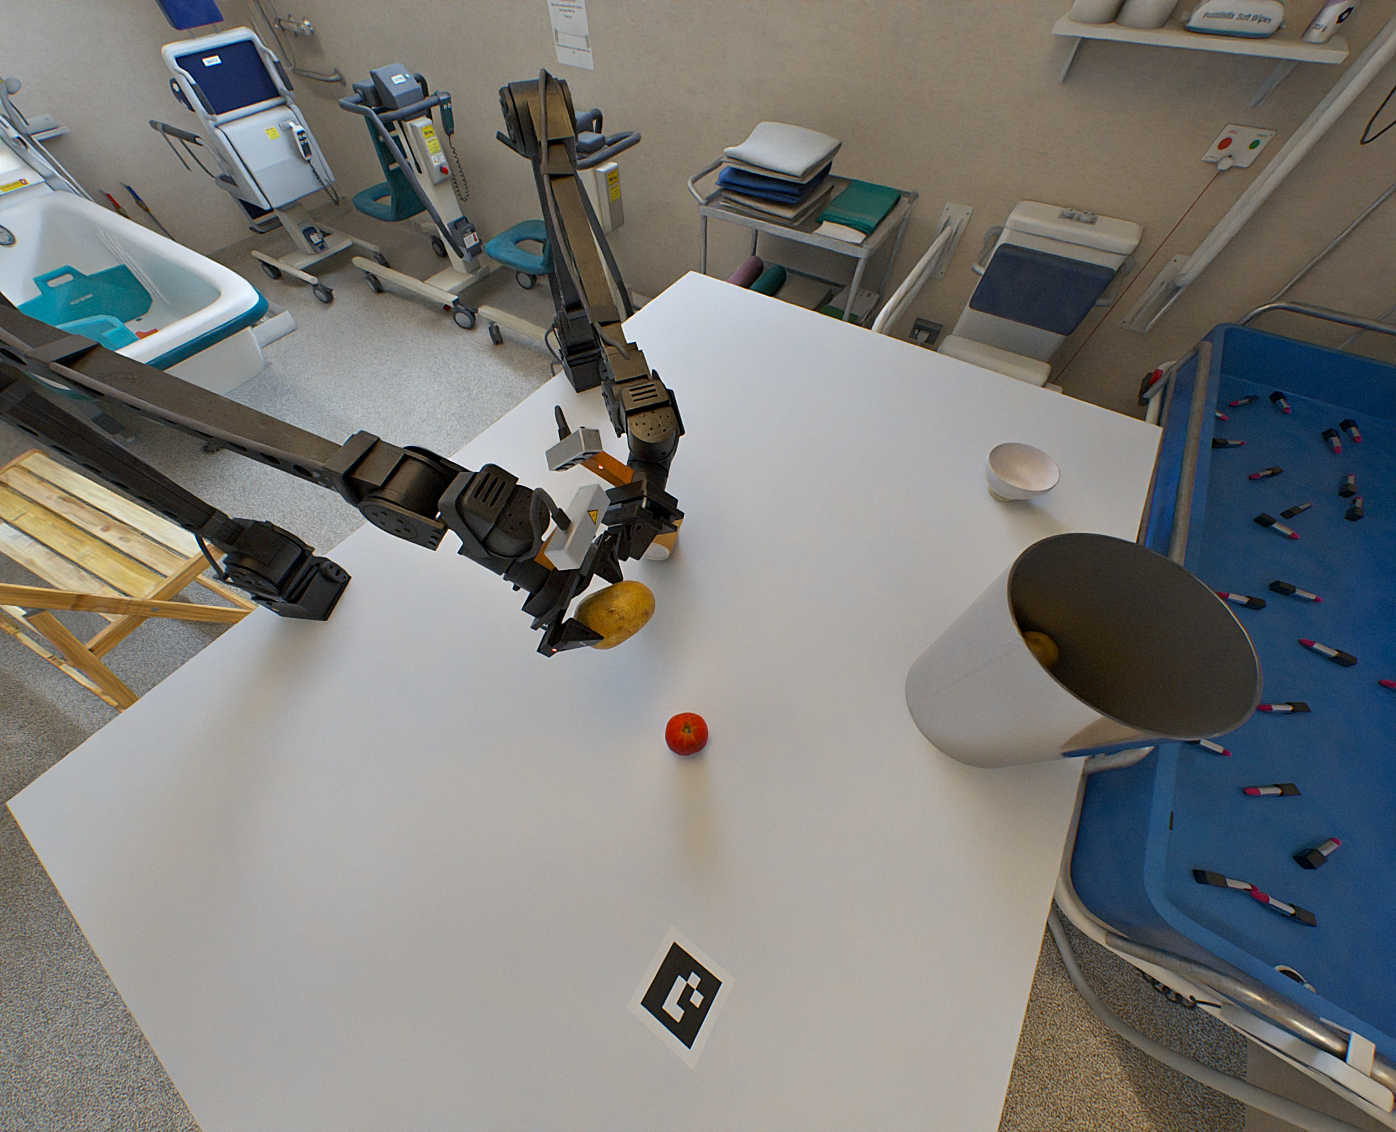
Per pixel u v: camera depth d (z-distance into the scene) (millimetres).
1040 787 649
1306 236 1305
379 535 898
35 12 2303
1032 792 646
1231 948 653
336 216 3646
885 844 617
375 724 711
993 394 1079
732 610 801
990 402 1064
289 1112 499
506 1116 494
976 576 827
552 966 558
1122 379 1773
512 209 2806
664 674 744
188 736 707
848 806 641
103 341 2066
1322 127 1090
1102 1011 1113
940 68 1452
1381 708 948
